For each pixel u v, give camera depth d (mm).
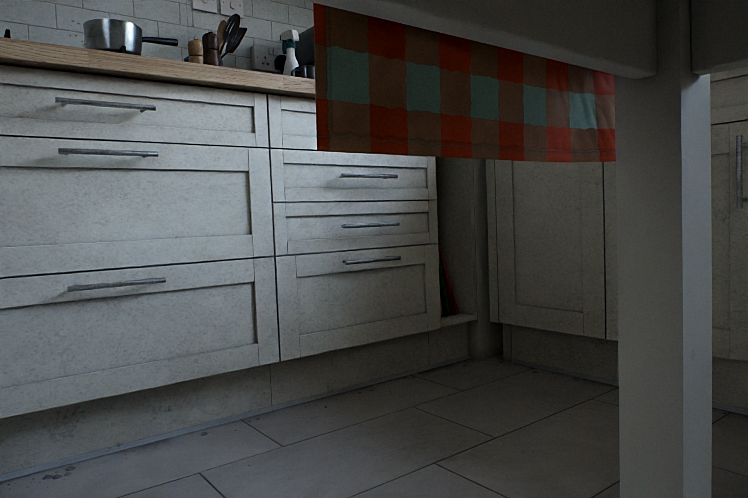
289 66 1874
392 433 1362
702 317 455
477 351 2015
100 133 1220
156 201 1304
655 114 440
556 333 1818
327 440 1334
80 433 1266
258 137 1449
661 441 453
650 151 445
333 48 337
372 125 357
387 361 1812
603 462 1158
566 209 1694
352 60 346
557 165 1709
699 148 445
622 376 477
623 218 467
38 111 1154
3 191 1119
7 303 1121
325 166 1585
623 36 403
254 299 1460
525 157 453
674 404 443
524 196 1815
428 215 1824
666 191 437
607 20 390
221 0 1953
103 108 1230
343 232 1628
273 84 1428
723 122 1326
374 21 355
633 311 465
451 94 399
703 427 462
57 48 1130
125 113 1258
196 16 1913
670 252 438
